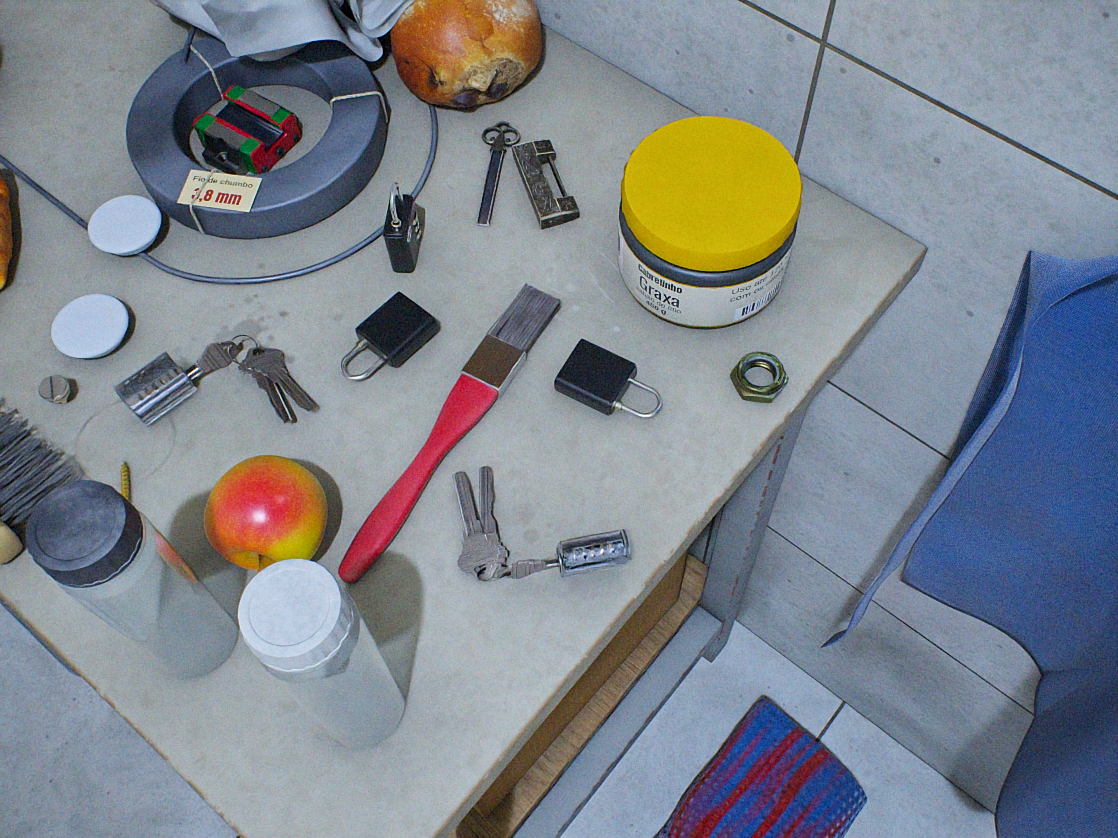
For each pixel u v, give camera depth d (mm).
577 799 1139
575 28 761
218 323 662
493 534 584
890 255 673
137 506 606
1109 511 740
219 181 677
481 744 541
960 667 1064
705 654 1353
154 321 664
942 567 930
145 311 668
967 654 1035
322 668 561
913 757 1307
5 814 1304
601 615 570
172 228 697
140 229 677
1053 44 527
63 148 731
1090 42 514
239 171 709
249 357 641
